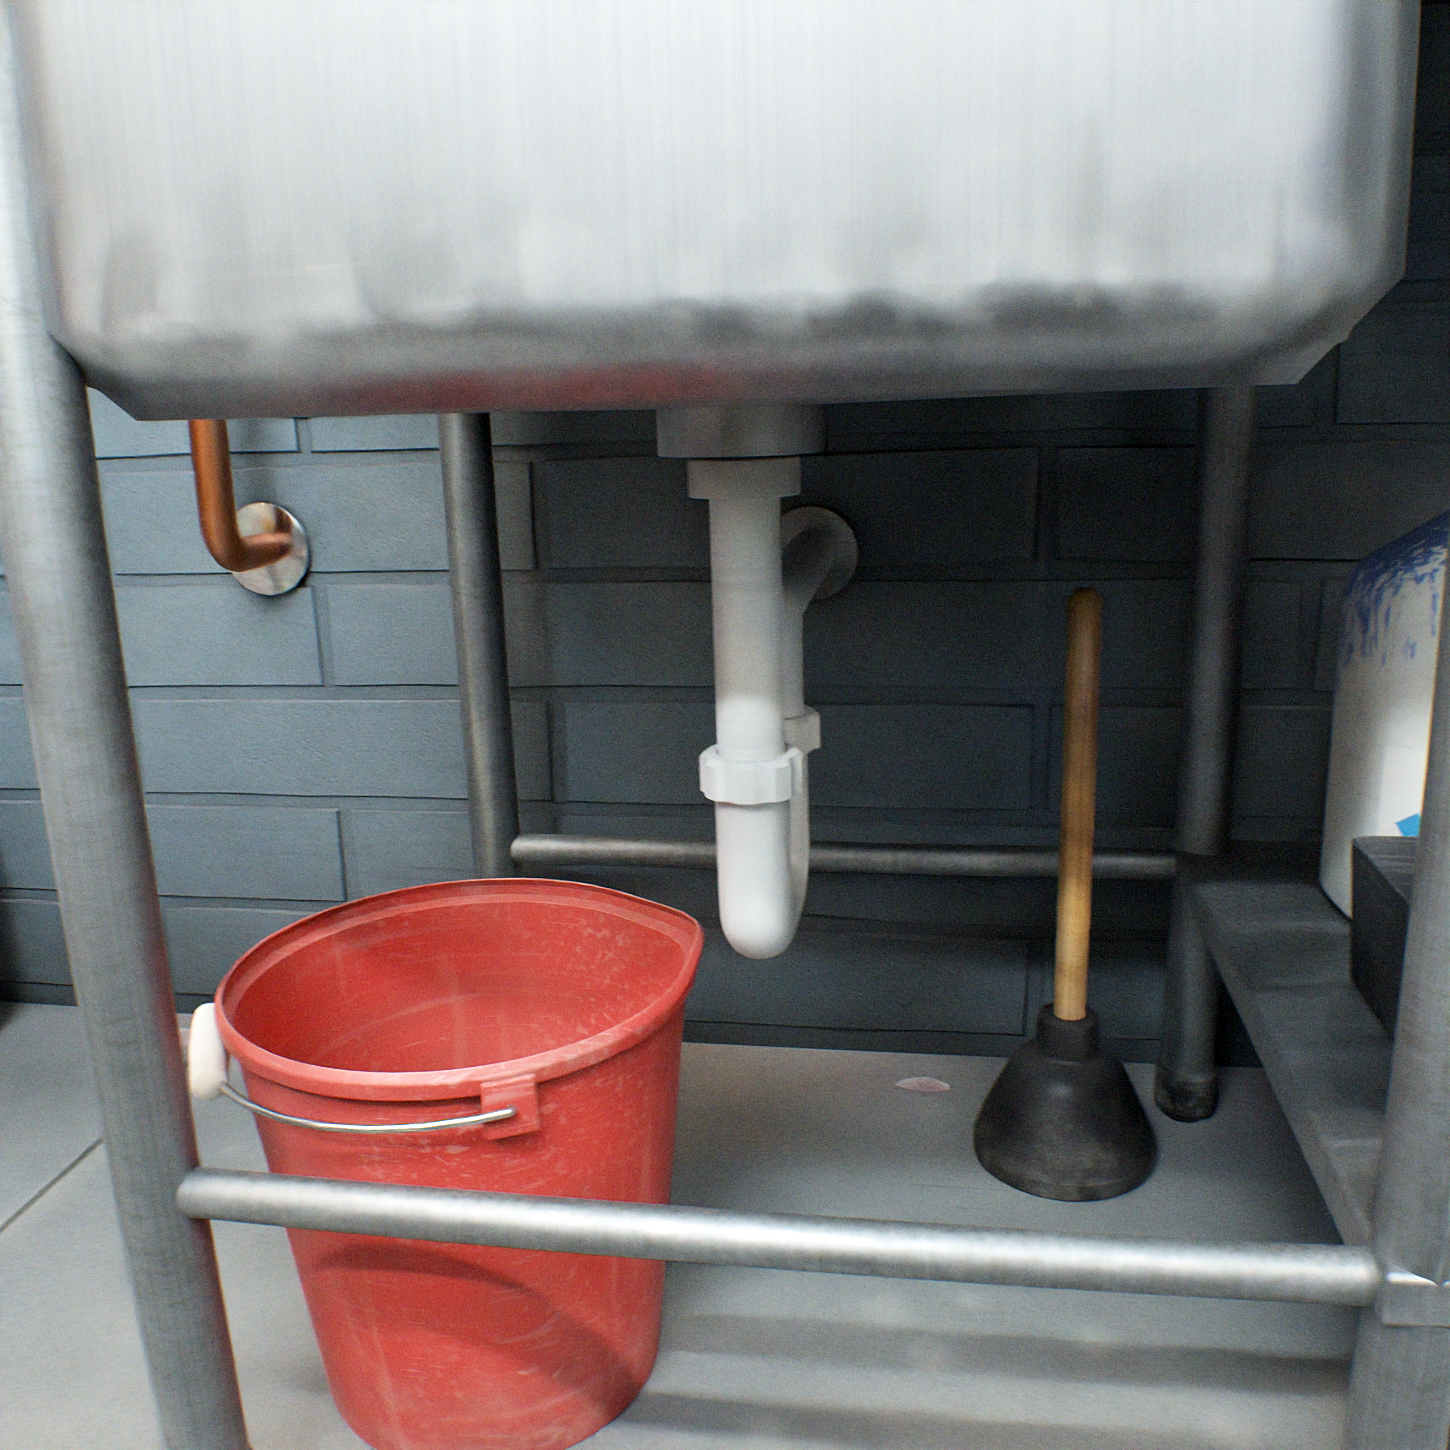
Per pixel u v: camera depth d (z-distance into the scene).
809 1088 1.081
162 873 1.210
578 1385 0.695
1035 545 1.008
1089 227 0.419
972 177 0.421
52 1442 0.714
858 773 1.076
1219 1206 0.901
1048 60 0.409
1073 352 0.448
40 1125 1.050
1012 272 0.427
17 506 0.502
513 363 0.477
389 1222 0.568
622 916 0.815
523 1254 0.649
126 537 1.131
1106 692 1.029
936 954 1.104
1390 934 0.659
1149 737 1.029
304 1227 0.578
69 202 0.473
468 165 0.446
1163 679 1.018
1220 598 0.903
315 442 1.081
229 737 1.163
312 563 1.108
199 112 0.457
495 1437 0.684
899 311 0.442
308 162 0.455
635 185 0.439
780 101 0.425
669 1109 0.719
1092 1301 0.810
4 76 0.467
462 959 0.849
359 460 1.082
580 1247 0.555
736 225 0.437
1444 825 0.453
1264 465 0.965
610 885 1.139
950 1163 0.967
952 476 1.004
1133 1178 0.919
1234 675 0.919
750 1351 0.778
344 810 1.165
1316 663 0.995
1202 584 0.908
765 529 0.679
